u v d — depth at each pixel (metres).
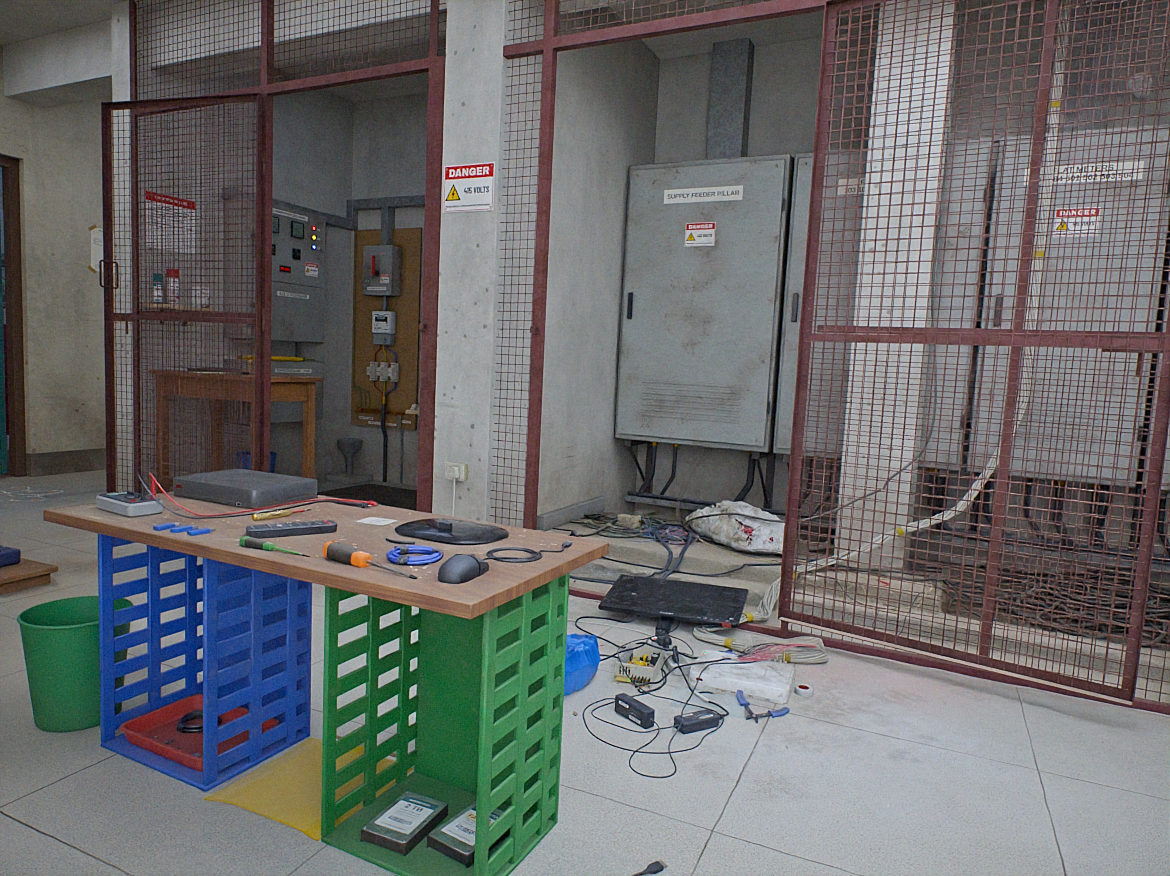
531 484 3.119
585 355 3.936
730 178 3.895
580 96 3.644
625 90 4.081
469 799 1.610
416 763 1.703
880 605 2.938
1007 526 3.826
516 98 3.159
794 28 3.980
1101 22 3.418
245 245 4.581
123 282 4.203
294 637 1.790
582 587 3.210
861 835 1.569
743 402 3.944
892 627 2.827
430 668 1.669
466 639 1.620
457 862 1.408
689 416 4.079
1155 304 3.159
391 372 5.389
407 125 5.307
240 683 1.951
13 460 5.086
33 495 4.525
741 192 3.874
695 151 4.408
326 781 1.450
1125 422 3.220
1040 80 2.261
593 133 3.797
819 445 3.788
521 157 3.232
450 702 1.651
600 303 4.039
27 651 1.799
